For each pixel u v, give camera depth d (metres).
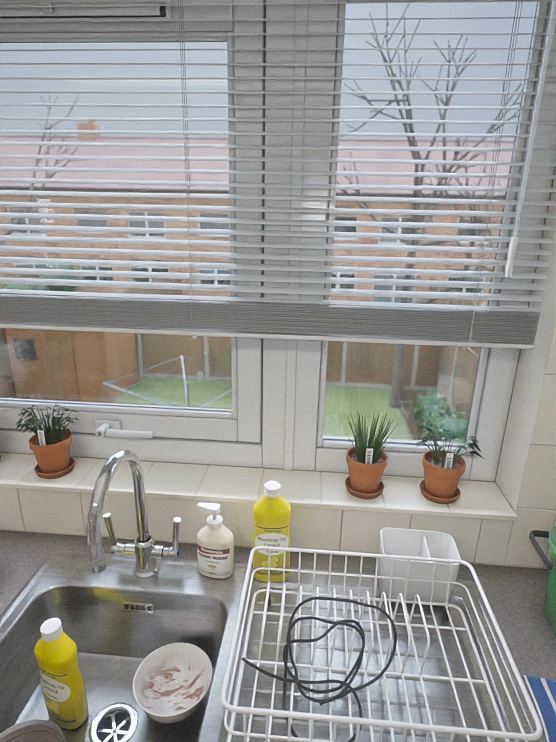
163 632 0.969
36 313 0.965
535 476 0.968
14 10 0.870
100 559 0.752
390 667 0.804
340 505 1.010
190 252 0.909
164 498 1.058
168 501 1.060
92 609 0.968
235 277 0.914
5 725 0.833
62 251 0.920
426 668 0.803
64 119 0.842
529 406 0.955
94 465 1.147
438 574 0.896
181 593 0.944
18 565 1.010
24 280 0.953
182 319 0.941
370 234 0.872
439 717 0.725
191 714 0.853
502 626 0.885
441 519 1.018
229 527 1.069
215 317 0.935
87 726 0.858
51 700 0.833
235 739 0.688
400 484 1.092
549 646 0.845
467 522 1.015
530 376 0.956
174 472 1.122
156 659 0.935
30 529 1.117
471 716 0.727
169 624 0.962
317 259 0.886
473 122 0.794
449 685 0.775
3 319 0.973
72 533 1.111
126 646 0.985
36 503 1.091
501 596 0.956
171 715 0.815
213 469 1.139
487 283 0.886
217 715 0.714
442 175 0.823
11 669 0.853
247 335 0.940
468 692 0.764
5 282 0.949
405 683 0.776
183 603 0.947
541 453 0.950
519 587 0.980
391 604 0.935
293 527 1.056
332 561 1.043
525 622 0.895
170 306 0.935
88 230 0.903
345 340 0.928
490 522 1.011
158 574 0.991
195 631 0.962
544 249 0.864
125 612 0.964
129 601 0.956
